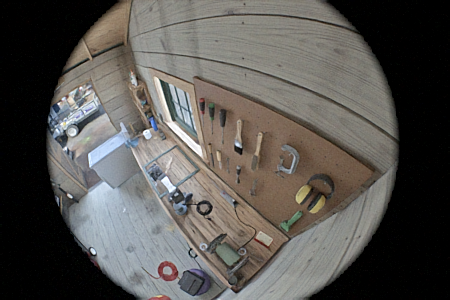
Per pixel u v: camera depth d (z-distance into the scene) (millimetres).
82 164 2952
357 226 281
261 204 1026
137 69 1936
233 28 454
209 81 758
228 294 923
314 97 389
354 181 371
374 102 245
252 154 780
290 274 433
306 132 455
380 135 263
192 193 1401
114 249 1646
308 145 474
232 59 554
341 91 311
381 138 263
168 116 1826
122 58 1809
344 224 366
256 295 488
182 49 772
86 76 1526
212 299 1175
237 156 919
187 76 904
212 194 1446
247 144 768
